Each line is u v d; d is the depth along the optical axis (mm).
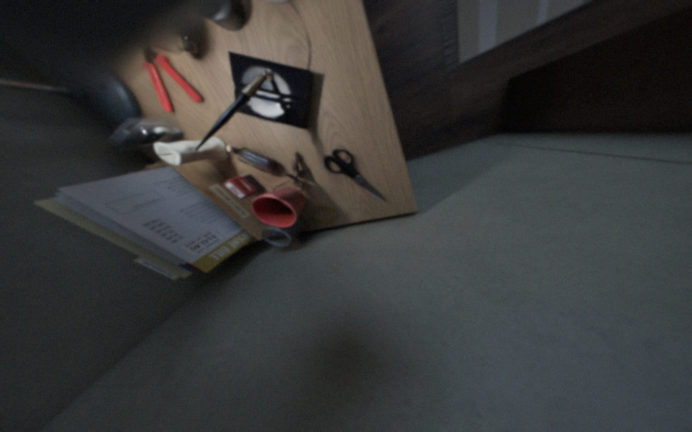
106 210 266
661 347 116
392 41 630
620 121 380
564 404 110
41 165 299
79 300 294
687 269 146
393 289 235
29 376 243
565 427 103
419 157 902
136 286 356
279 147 330
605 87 386
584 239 201
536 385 121
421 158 882
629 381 109
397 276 253
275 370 196
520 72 618
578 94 440
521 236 237
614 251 178
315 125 287
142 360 291
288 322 250
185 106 312
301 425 147
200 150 306
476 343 153
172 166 326
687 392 99
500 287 188
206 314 343
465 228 292
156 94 307
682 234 170
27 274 262
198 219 369
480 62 621
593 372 117
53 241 289
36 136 303
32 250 271
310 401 159
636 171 266
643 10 486
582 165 331
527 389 121
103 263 327
